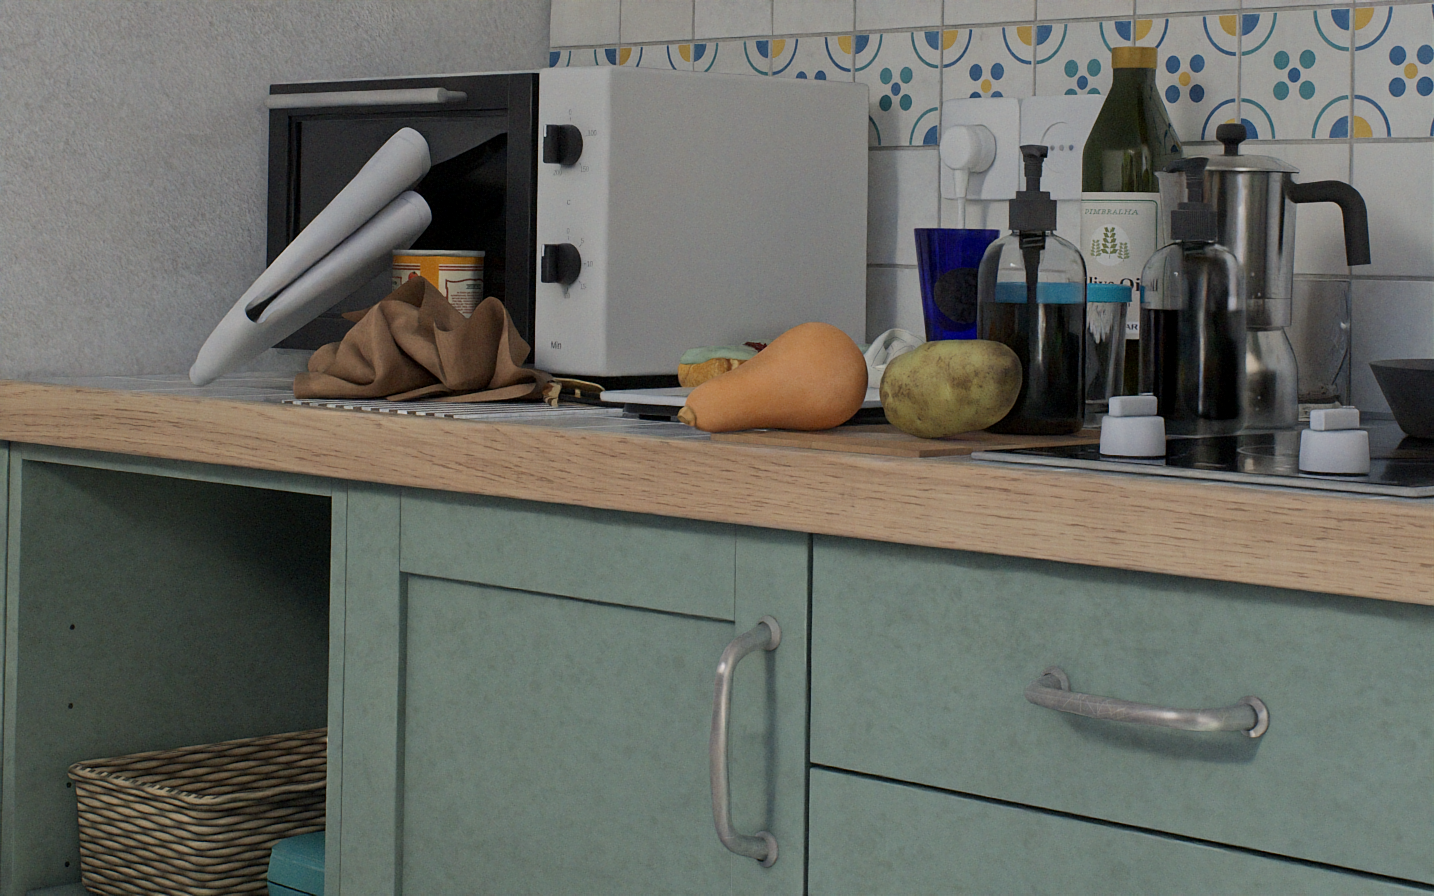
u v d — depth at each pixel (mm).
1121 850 1541
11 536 2348
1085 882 1557
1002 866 1599
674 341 2265
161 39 2490
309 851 2165
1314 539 1430
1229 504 1466
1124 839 1539
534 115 2278
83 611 2380
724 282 2303
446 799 1955
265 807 2255
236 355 2232
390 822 1985
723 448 1727
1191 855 1509
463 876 1941
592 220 2224
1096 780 1554
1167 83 2257
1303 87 2167
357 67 2636
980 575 1614
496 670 1922
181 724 2446
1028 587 1590
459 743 1947
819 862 1697
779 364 1784
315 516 2543
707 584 1770
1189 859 1509
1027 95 2357
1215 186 1975
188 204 2508
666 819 1802
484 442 1885
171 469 2188
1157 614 1527
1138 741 1534
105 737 2395
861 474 1646
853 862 1678
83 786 2333
